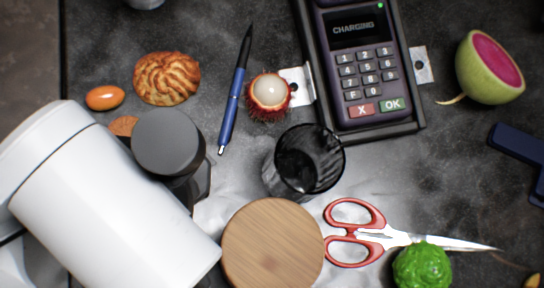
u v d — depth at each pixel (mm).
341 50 916
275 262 797
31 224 473
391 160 946
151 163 464
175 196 544
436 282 875
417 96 930
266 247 798
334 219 926
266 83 899
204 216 906
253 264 793
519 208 959
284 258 799
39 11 916
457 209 948
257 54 943
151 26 931
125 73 918
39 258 1765
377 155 945
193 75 904
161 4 937
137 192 472
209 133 921
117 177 471
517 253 950
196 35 937
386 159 945
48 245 476
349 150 941
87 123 482
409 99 920
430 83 968
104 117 907
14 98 897
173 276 462
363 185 937
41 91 902
